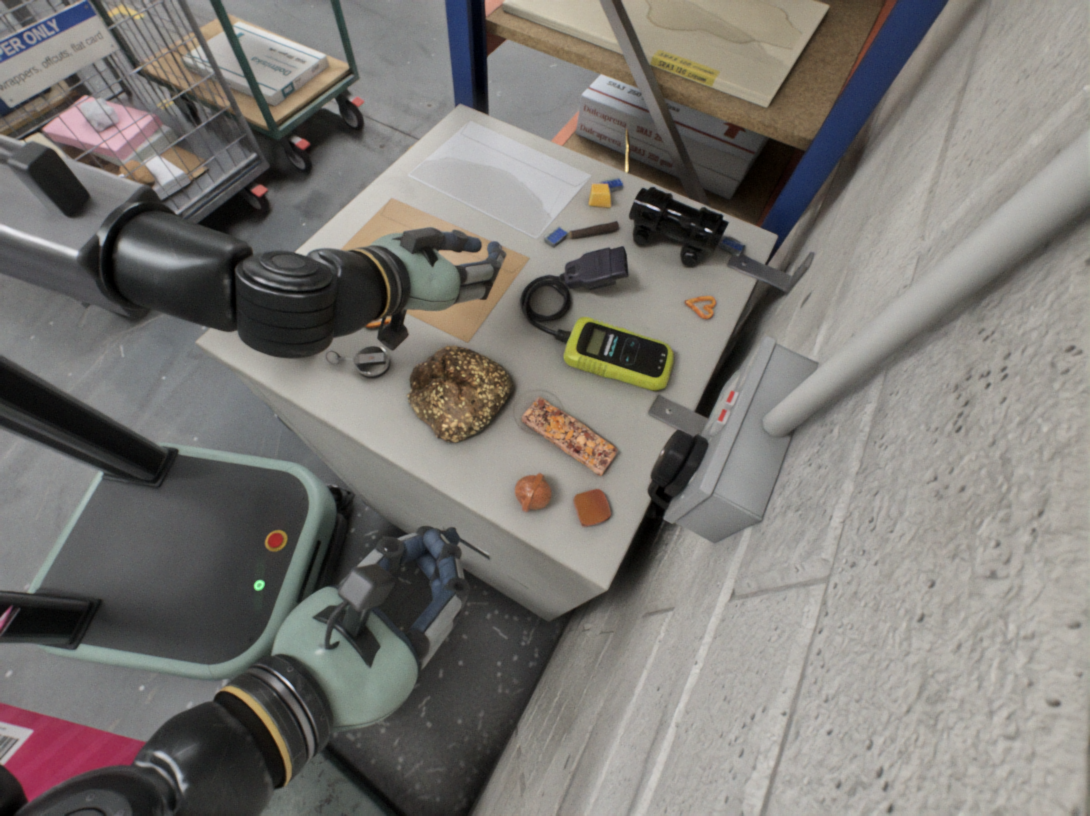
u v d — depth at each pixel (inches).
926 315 8.54
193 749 8.40
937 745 4.86
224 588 42.08
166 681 47.54
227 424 59.83
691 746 9.81
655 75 28.69
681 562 18.27
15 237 11.52
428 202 28.07
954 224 10.86
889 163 19.81
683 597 15.60
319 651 10.75
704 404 35.72
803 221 36.44
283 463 47.49
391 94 90.67
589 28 29.81
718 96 28.03
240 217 75.21
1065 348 5.95
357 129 84.97
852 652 6.75
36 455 57.02
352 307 14.57
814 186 26.43
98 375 62.03
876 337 9.48
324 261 14.05
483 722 47.20
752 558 11.87
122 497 45.17
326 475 57.51
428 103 89.96
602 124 49.74
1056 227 6.70
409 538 15.25
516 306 25.00
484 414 21.11
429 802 44.27
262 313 12.42
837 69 29.84
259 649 40.25
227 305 13.03
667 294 25.80
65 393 35.80
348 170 80.99
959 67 17.31
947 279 7.96
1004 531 5.41
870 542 7.68
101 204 12.20
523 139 30.96
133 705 46.55
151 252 12.12
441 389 21.00
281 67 75.05
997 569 5.24
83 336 64.49
